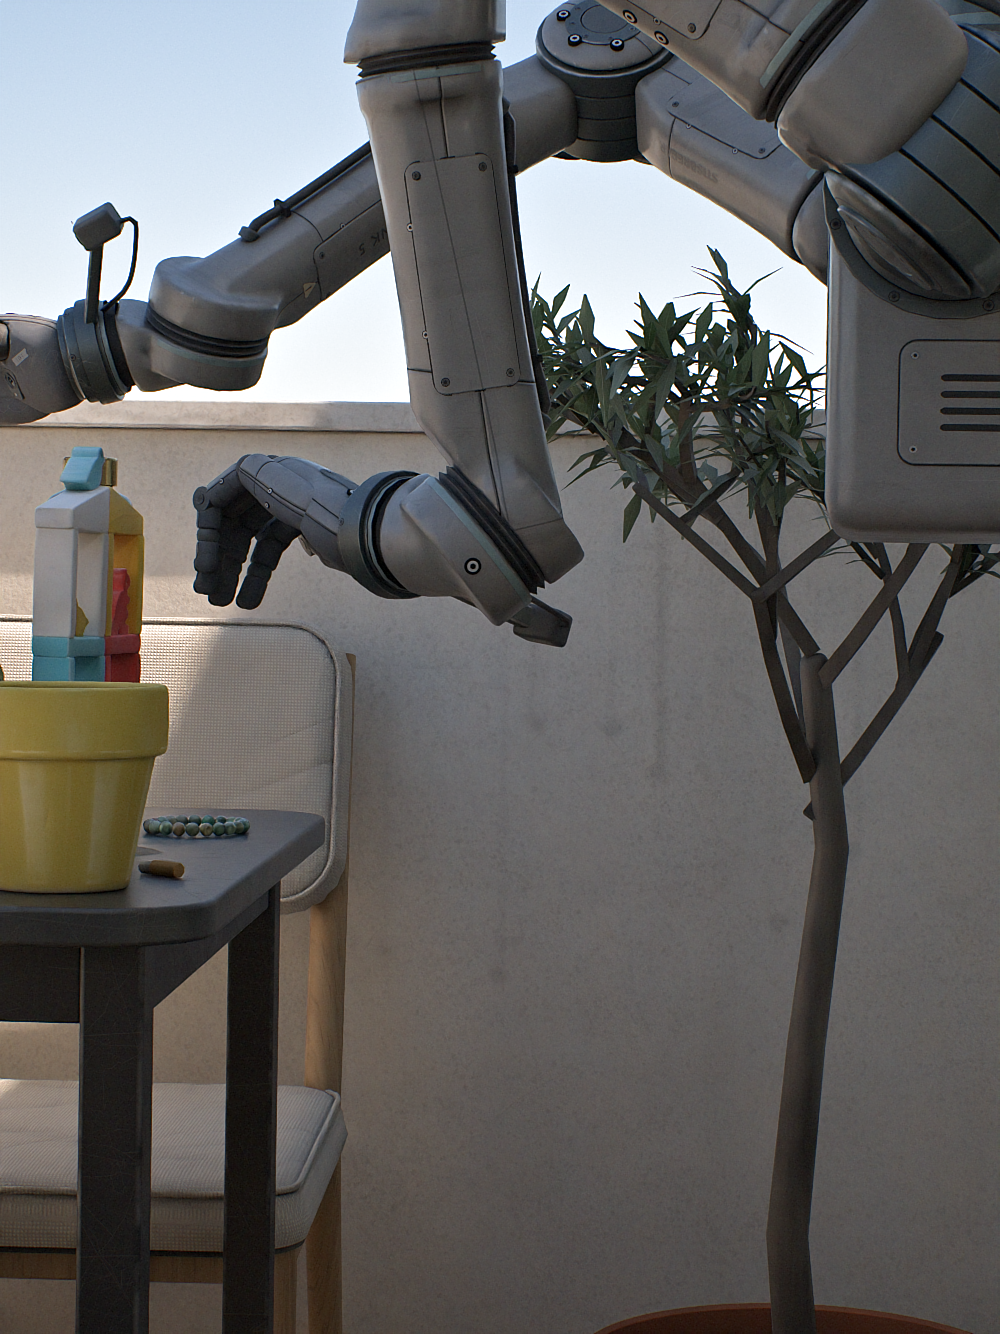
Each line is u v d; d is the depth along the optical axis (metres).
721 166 1.685
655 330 1.729
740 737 2.277
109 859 1.253
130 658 1.496
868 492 1.301
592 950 2.287
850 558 2.268
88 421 2.274
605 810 2.284
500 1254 2.298
